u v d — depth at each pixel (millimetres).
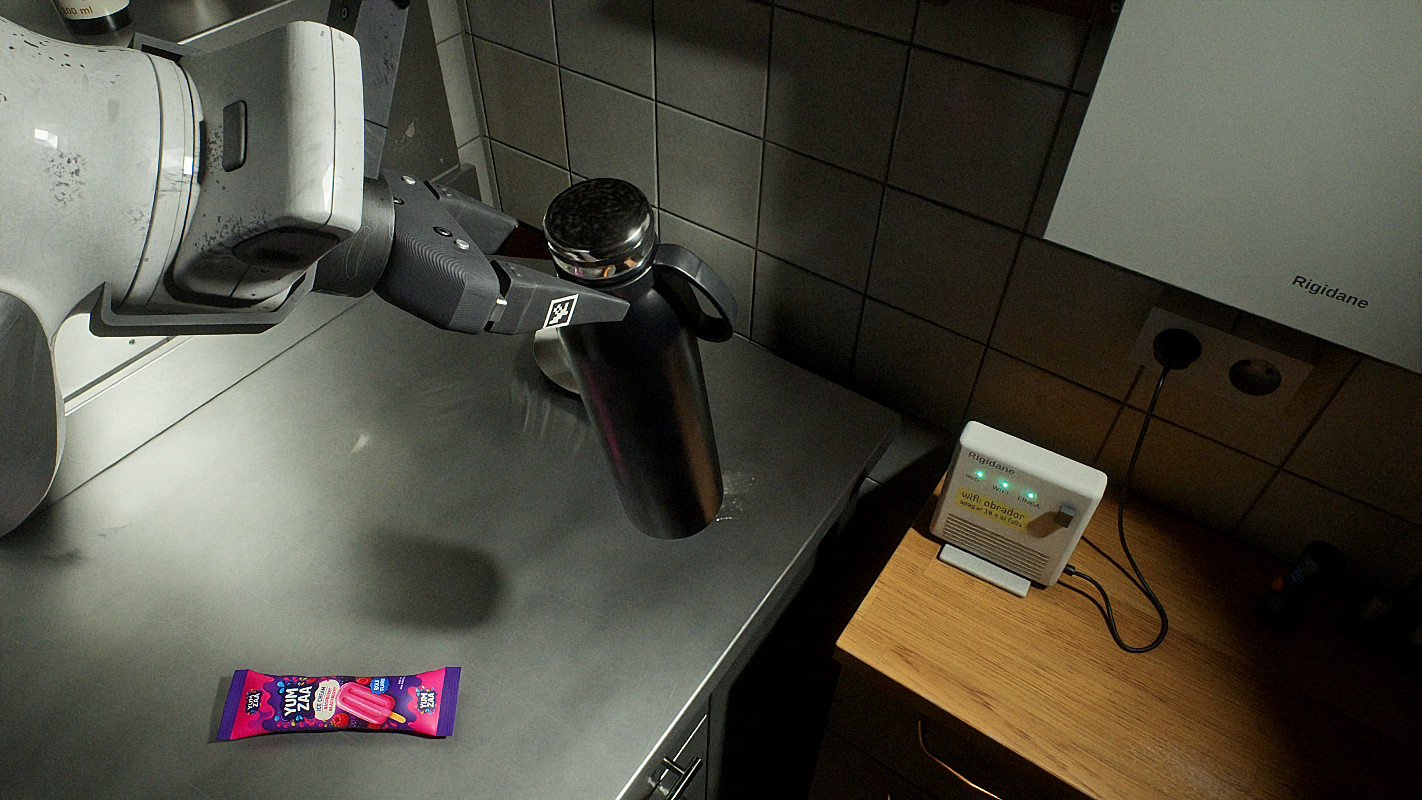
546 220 417
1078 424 974
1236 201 629
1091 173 677
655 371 465
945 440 1106
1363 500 836
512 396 1072
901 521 1248
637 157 1125
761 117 978
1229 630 865
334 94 265
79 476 961
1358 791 760
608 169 1170
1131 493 983
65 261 266
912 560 917
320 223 262
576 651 840
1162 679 829
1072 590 894
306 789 748
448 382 1087
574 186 429
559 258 413
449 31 1157
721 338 464
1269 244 633
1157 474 953
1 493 273
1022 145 825
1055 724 797
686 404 505
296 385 1079
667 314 448
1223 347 783
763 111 972
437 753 771
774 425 1045
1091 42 738
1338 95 557
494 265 368
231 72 277
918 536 938
